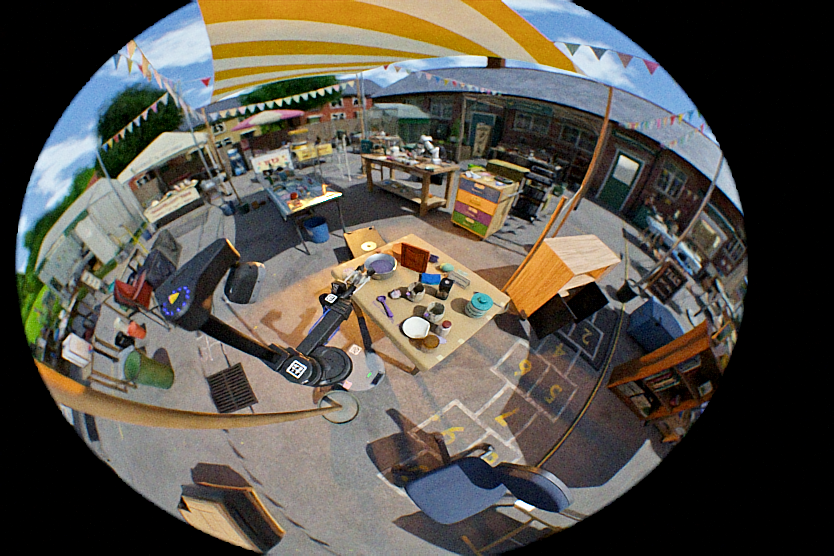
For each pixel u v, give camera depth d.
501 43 0.515
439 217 2.810
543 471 0.202
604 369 0.957
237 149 5.489
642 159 1.918
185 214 3.957
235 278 0.360
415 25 0.472
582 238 1.196
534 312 1.360
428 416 1.031
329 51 0.876
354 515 0.368
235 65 0.721
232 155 5.534
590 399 0.803
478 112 4.944
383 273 1.012
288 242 2.526
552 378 1.074
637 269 1.778
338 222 2.813
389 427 0.985
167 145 2.491
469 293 0.989
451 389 1.170
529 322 1.422
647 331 0.867
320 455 0.799
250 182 5.030
